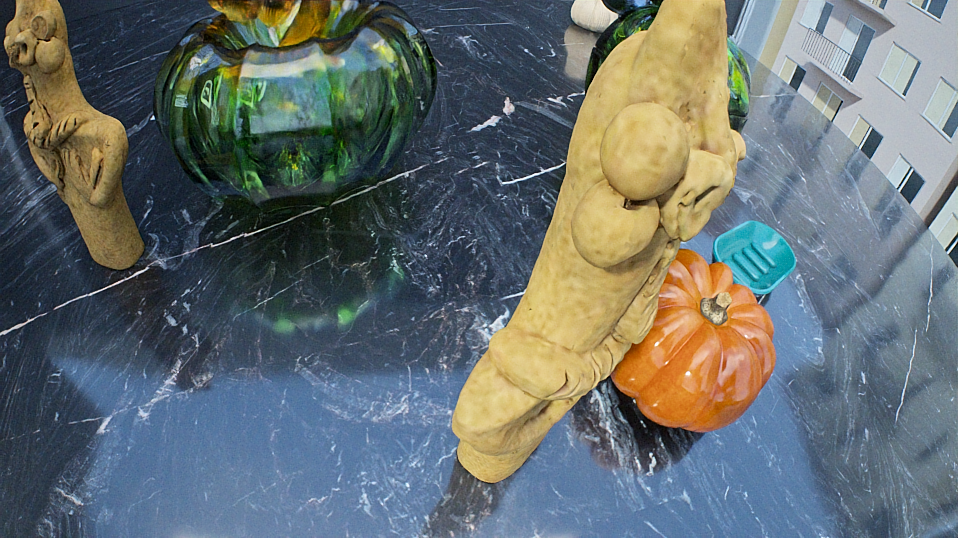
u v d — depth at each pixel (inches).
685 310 5.99
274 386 6.44
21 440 4.34
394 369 7.03
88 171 5.48
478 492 5.83
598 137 2.42
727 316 6.24
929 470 6.04
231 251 8.15
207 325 6.93
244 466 5.46
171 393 5.92
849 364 8.33
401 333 7.52
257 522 4.94
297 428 6.05
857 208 14.78
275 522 5.00
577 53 19.15
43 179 8.75
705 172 2.11
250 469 5.45
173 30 17.46
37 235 7.38
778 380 7.79
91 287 6.85
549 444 6.48
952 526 4.76
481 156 11.51
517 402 3.22
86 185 5.55
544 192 10.83
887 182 19.30
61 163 5.29
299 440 5.93
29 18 3.40
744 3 30.21
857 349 8.73
